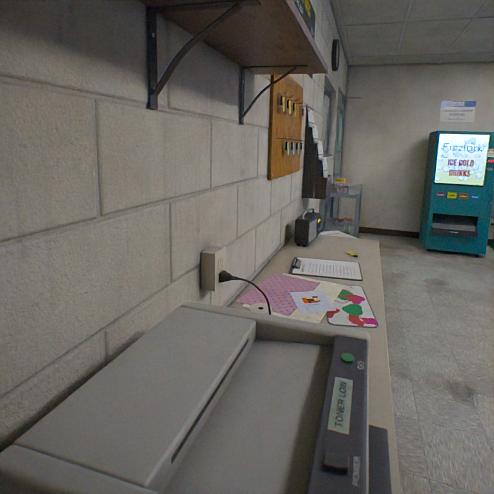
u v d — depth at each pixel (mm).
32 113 435
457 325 2592
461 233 4181
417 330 2497
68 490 305
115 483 312
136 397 416
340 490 312
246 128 1182
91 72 520
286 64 1035
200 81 845
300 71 1126
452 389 1896
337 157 4533
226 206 1062
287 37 775
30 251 447
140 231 662
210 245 971
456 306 2909
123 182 605
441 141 4164
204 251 914
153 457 339
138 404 405
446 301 2998
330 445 357
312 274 1431
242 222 1211
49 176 464
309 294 1238
